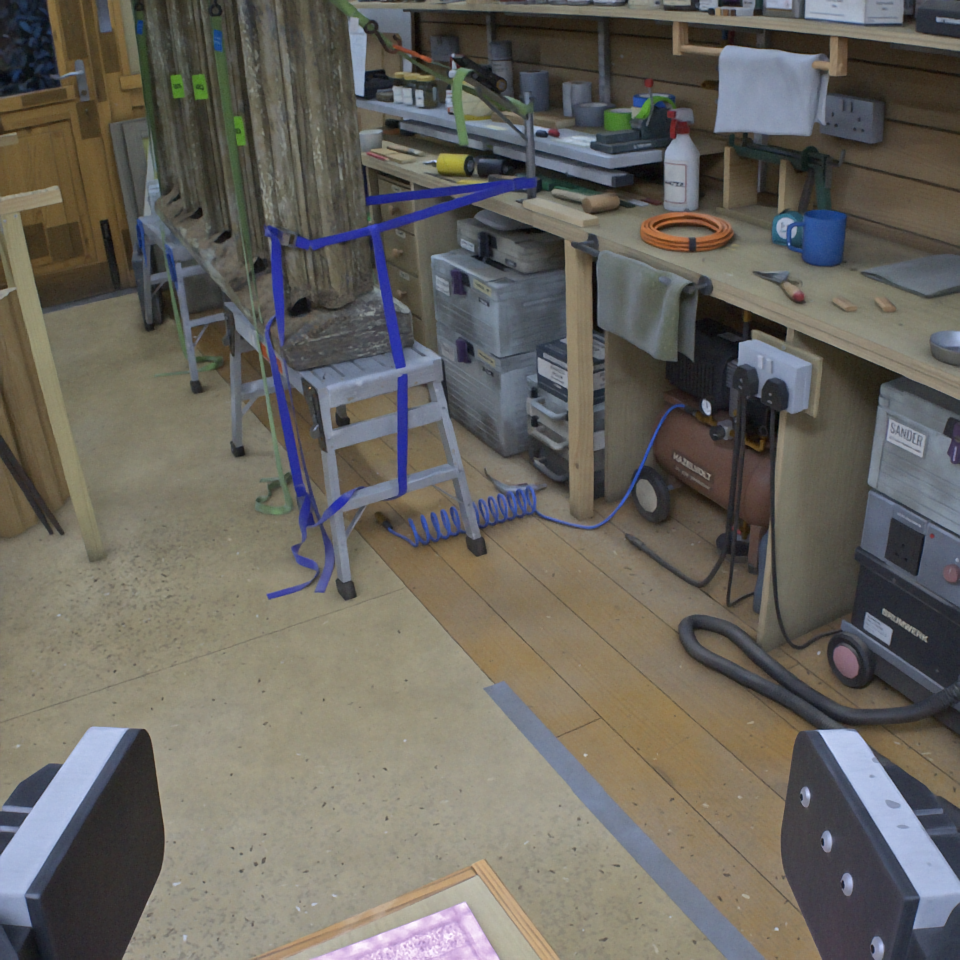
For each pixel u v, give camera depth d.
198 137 2.868
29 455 2.709
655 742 1.890
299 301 2.431
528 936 0.628
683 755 1.854
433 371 2.308
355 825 1.747
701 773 1.810
